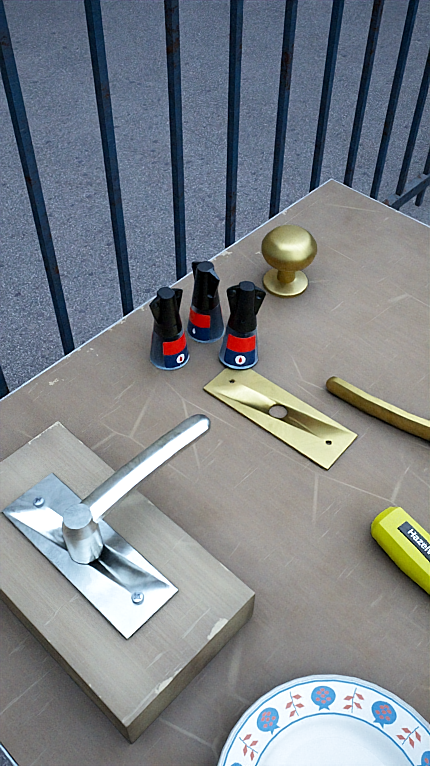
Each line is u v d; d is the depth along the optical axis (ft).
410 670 1.470
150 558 1.504
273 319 2.158
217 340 2.097
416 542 1.558
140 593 1.431
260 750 1.324
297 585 1.591
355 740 1.360
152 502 1.731
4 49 2.452
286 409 1.926
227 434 1.869
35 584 1.464
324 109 4.181
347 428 1.884
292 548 1.652
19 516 1.558
